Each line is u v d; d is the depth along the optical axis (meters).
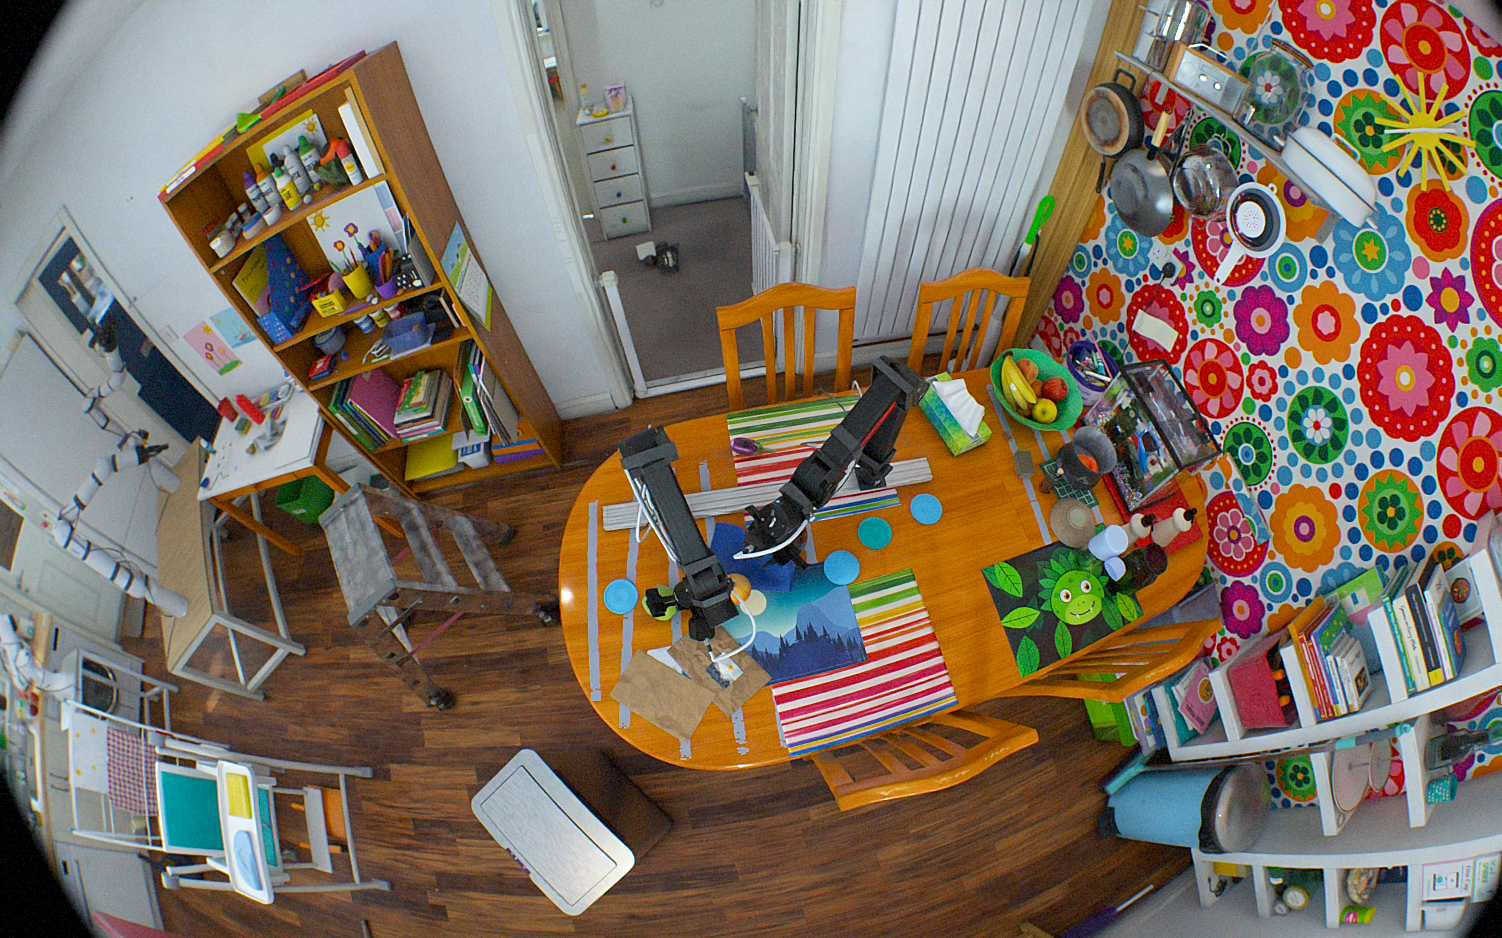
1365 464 0.696
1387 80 0.312
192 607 1.022
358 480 1.968
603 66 2.264
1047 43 1.109
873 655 1.059
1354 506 0.737
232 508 1.374
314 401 1.436
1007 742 0.747
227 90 0.563
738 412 1.394
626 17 2.043
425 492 2.047
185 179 0.532
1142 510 1.229
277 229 0.816
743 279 2.794
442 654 1.665
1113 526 1.022
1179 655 0.773
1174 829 0.968
